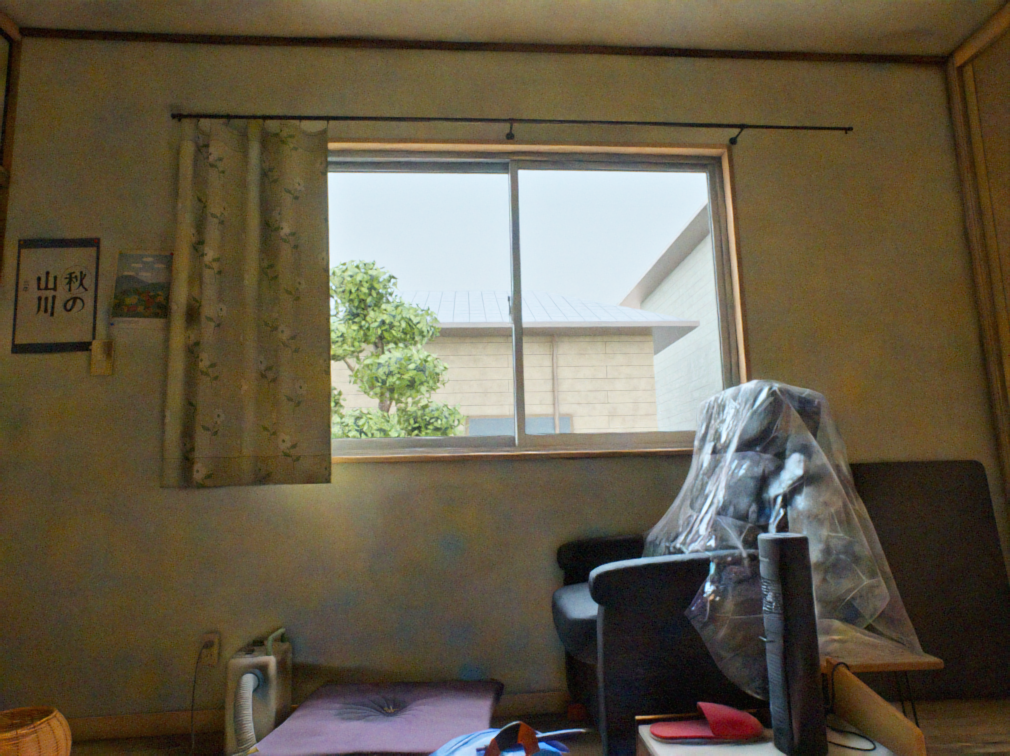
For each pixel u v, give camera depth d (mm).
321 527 2087
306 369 2091
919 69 2535
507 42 2384
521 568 2119
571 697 1992
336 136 2295
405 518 2113
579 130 2375
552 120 2272
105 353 2107
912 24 2347
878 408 2305
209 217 2084
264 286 2132
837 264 2378
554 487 2168
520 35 2347
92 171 2204
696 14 2262
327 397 2060
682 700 1455
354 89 2328
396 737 1515
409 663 2046
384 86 2339
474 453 2209
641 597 1477
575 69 2412
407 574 2087
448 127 2335
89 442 2068
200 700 1979
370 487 2119
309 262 2151
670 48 2437
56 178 2190
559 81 2399
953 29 2383
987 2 2254
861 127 2474
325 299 2118
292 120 2291
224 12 2189
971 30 2393
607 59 2430
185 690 1980
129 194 2202
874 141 2470
